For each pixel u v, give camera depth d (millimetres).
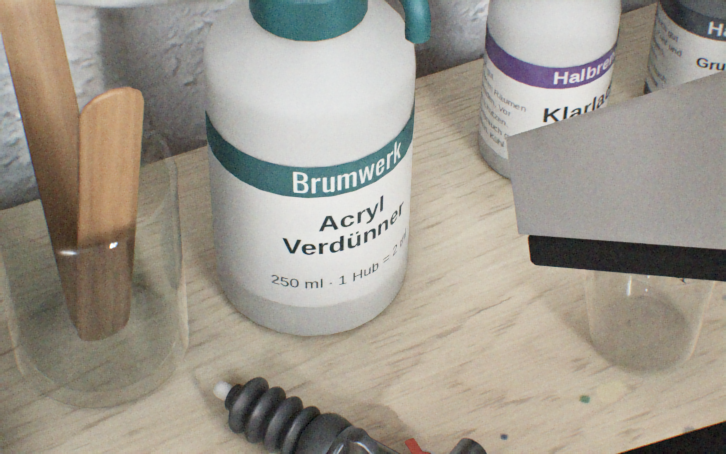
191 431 552
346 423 530
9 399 560
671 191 89
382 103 517
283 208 535
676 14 620
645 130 90
